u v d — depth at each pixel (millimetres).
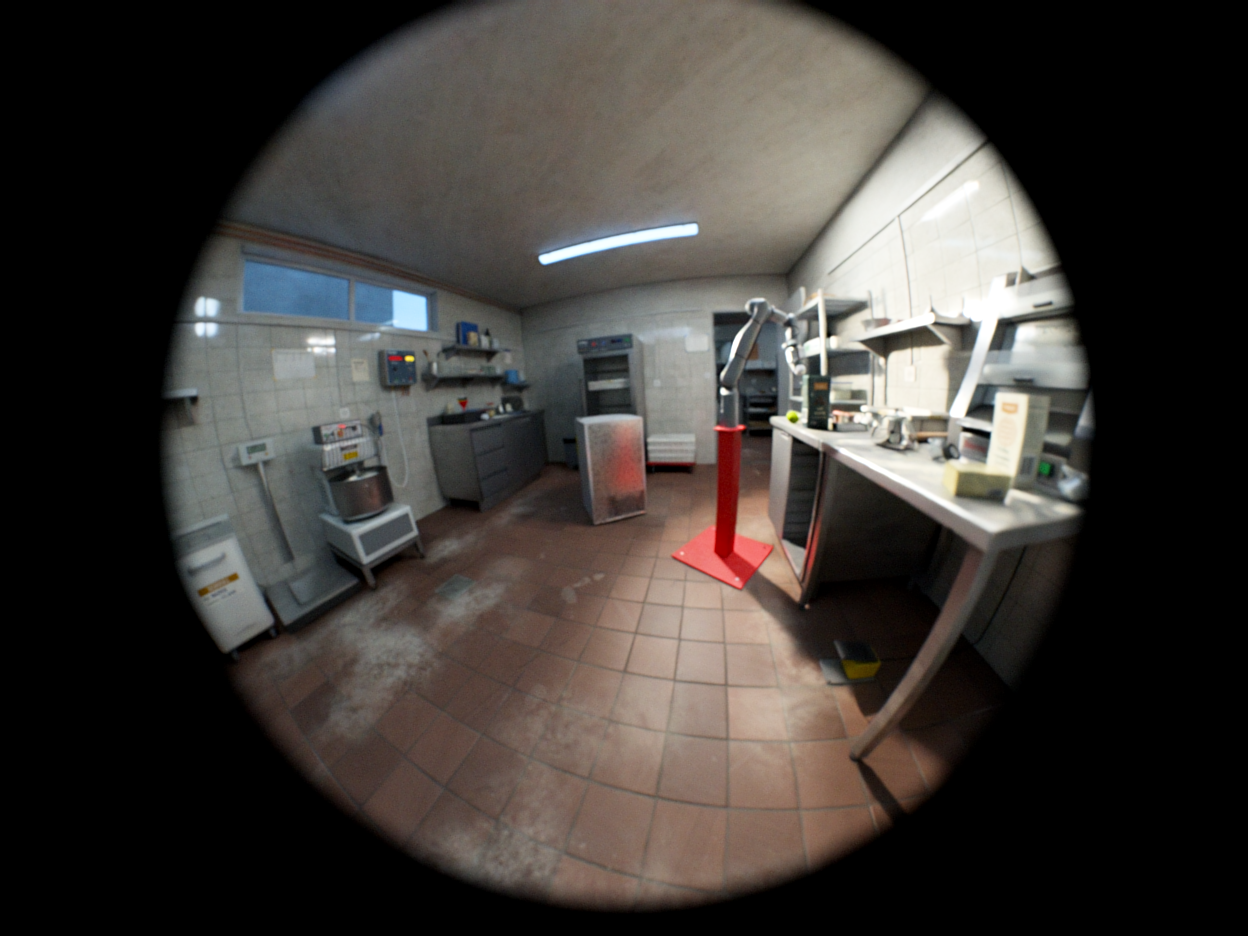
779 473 1548
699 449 3617
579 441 2263
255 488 937
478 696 735
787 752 492
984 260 517
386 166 854
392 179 958
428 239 1653
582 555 1726
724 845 292
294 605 848
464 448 2296
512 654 950
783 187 1353
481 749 544
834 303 1555
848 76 489
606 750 581
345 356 1552
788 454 1385
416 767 434
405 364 2015
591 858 285
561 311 3727
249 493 898
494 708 698
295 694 489
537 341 3923
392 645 882
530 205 1550
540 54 530
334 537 1264
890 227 1003
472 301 2900
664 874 245
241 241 670
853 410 1756
